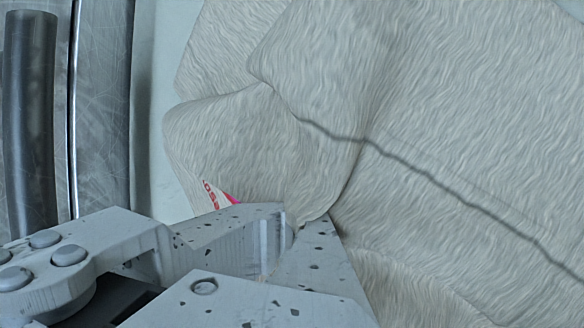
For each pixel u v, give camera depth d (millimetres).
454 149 102
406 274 111
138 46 203
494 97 96
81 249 52
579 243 84
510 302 88
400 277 111
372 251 111
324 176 99
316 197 104
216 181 119
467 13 88
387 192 106
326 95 88
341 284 66
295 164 114
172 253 70
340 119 90
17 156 119
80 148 193
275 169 120
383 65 91
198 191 177
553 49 87
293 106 93
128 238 60
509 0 87
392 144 105
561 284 84
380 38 87
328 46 87
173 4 183
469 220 95
